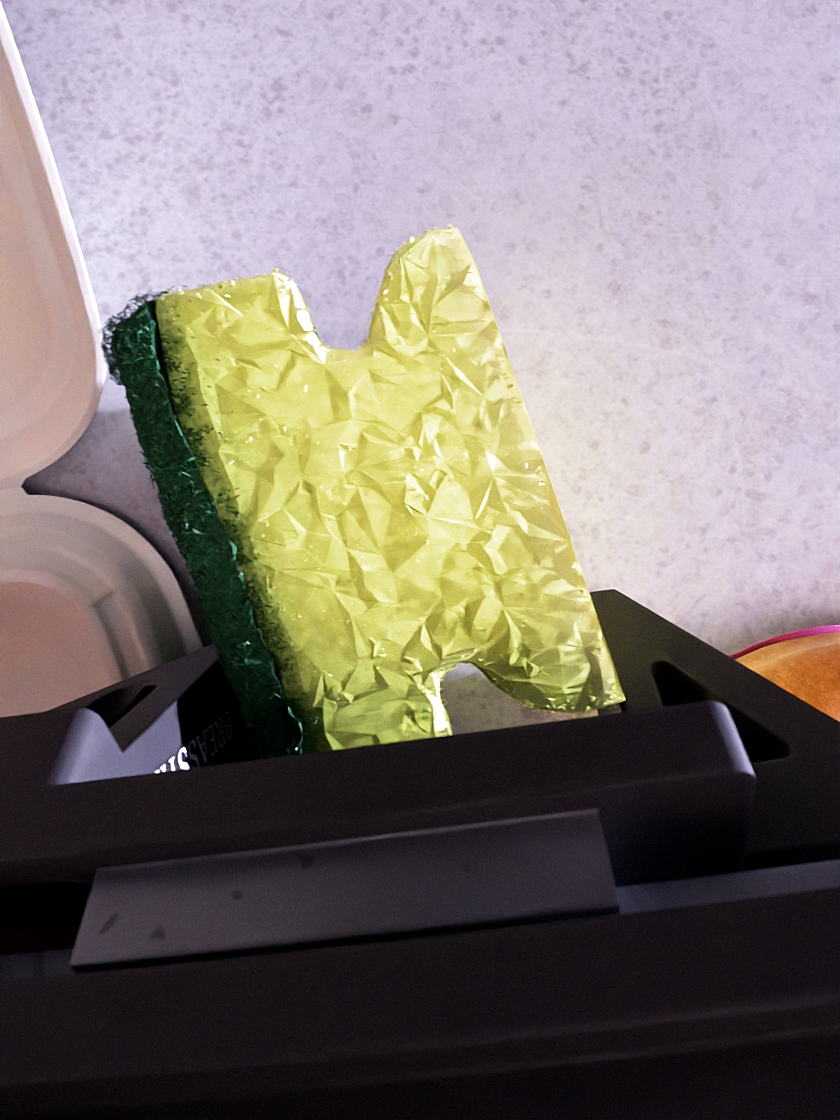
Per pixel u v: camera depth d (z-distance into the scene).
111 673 0.173
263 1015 0.053
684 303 0.204
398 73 0.197
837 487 0.207
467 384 0.099
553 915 0.058
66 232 0.147
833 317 0.207
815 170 0.206
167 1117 0.052
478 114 0.199
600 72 0.201
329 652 0.098
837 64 0.206
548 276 0.201
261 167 0.195
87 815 0.068
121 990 0.056
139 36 0.192
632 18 0.201
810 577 0.207
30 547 0.172
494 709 0.201
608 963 0.052
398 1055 0.050
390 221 0.197
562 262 0.201
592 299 0.202
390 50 0.197
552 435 0.201
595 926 0.054
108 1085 0.052
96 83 0.191
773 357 0.206
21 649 0.189
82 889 0.074
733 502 0.205
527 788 0.063
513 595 0.099
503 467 0.099
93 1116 0.053
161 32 0.192
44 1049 0.053
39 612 0.180
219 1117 0.052
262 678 0.098
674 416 0.204
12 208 0.153
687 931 0.053
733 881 0.063
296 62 0.195
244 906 0.062
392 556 0.098
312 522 0.097
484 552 0.099
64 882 0.073
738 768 0.062
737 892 0.063
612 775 0.063
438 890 0.061
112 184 0.192
